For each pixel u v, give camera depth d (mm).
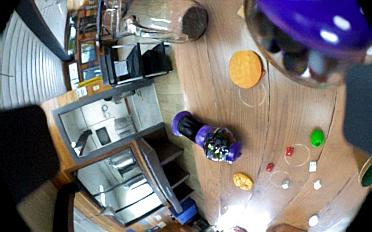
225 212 499
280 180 218
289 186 193
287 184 187
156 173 1798
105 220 1512
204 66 327
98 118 4789
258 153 268
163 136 2642
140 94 3333
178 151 2188
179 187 2839
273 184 238
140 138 2225
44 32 817
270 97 210
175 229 2872
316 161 131
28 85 707
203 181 561
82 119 4185
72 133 3075
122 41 3757
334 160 86
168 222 2983
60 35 2215
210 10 236
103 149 1744
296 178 176
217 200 519
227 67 271
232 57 238
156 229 2620
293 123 178
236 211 414
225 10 208
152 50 1566
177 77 1686
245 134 289
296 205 162
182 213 2688
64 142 1191
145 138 2345
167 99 2131
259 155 266
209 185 526
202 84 357
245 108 269
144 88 2953
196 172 2221
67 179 1119
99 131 4829
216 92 325
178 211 2275
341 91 73
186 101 448
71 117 3473
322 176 109
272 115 216
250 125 270
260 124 246
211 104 355
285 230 151
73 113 3824
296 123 172
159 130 2559
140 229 2195
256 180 292
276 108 205
